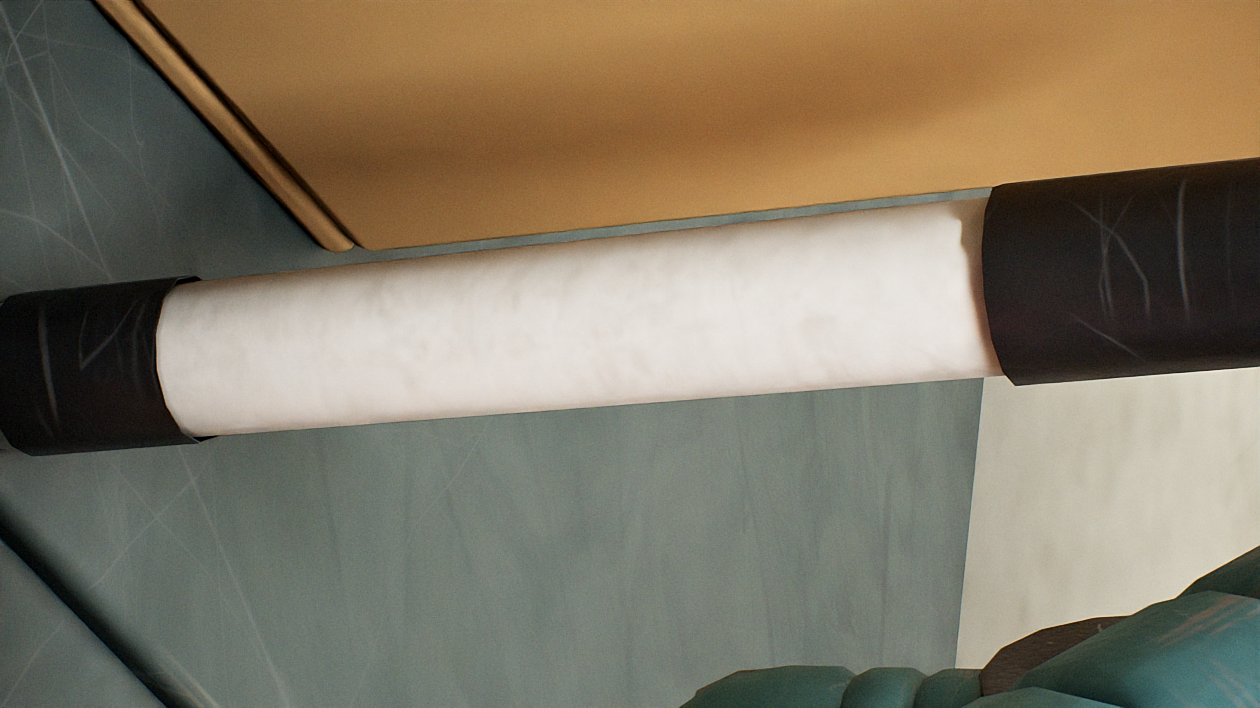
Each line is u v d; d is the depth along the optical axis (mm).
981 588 560
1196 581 96
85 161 278
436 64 282
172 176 292
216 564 294
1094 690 89
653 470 400
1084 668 90
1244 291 215
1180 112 277
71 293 255
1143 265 218
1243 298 216
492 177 300
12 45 269
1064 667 91
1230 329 217
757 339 230
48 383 251
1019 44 270
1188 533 551
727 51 276
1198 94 274
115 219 282
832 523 466
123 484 280
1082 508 561
